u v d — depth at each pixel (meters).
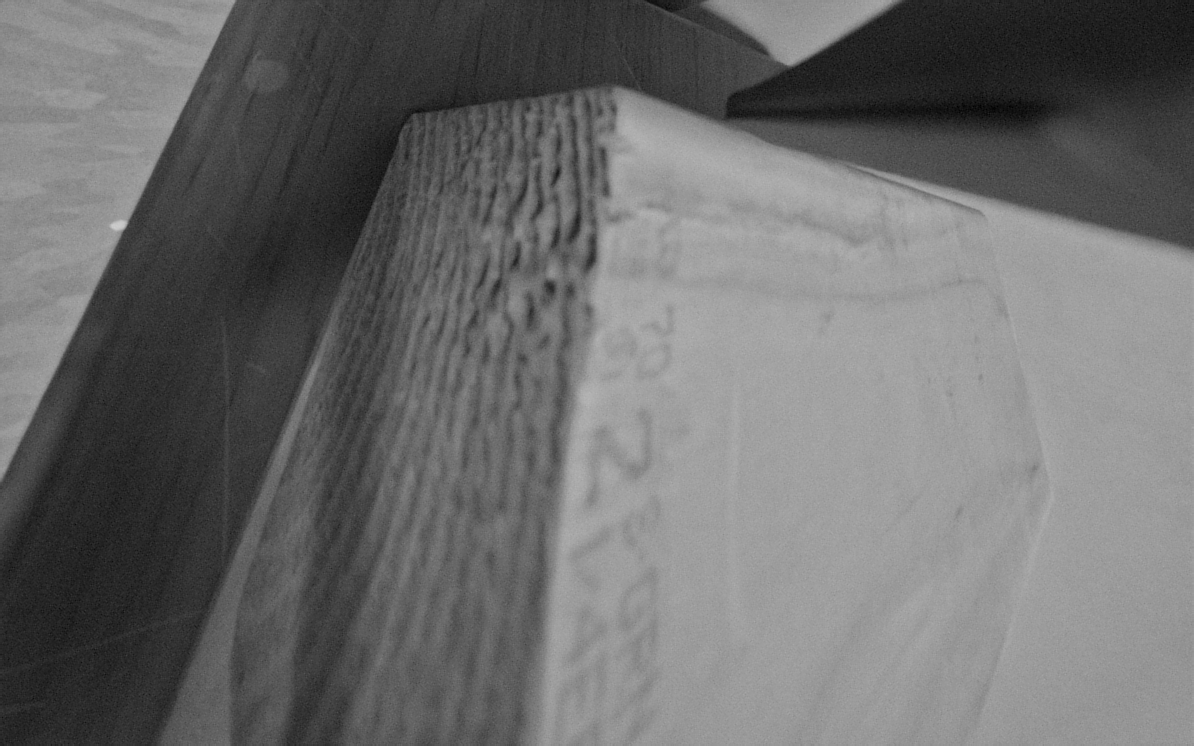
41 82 0.538
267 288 0.088
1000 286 0.152
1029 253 0.202
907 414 0.076
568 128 0.053
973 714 0.066
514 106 0.065
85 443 0.069
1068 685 0.160
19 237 0.497
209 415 0.079
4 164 0.504
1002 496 0.099
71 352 0.072
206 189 0.086
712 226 0.052
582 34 0.169
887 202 0.095
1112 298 0.180
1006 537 0.094
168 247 0.081
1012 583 0.090
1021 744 0.163
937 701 0.060
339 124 0.105
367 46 0.114
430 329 0.059
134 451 0.072
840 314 0.068
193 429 0.077
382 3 0.120
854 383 0.066
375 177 0.107
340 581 0.052
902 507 0.067
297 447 0.078
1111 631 0.157
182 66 0.629
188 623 0.071
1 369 0.468
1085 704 0.156
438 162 0.080
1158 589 0.153
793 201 0.067
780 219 0.063
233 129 0.091
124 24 0.601
